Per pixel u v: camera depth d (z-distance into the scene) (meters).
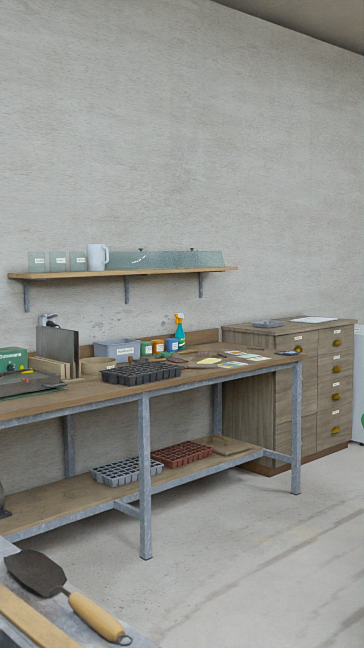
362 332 4.660
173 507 3.604
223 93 4.083
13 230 3.172
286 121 4.530
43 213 3.278
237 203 4.256
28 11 3.131
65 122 3.322
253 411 4.104
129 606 2.605
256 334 4.027
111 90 3.500
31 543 3.179
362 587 2.730
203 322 4.130
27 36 3.138
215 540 3.188
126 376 2.825
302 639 2.371
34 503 3.076
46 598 1.054
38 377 2.806
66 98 3.314
